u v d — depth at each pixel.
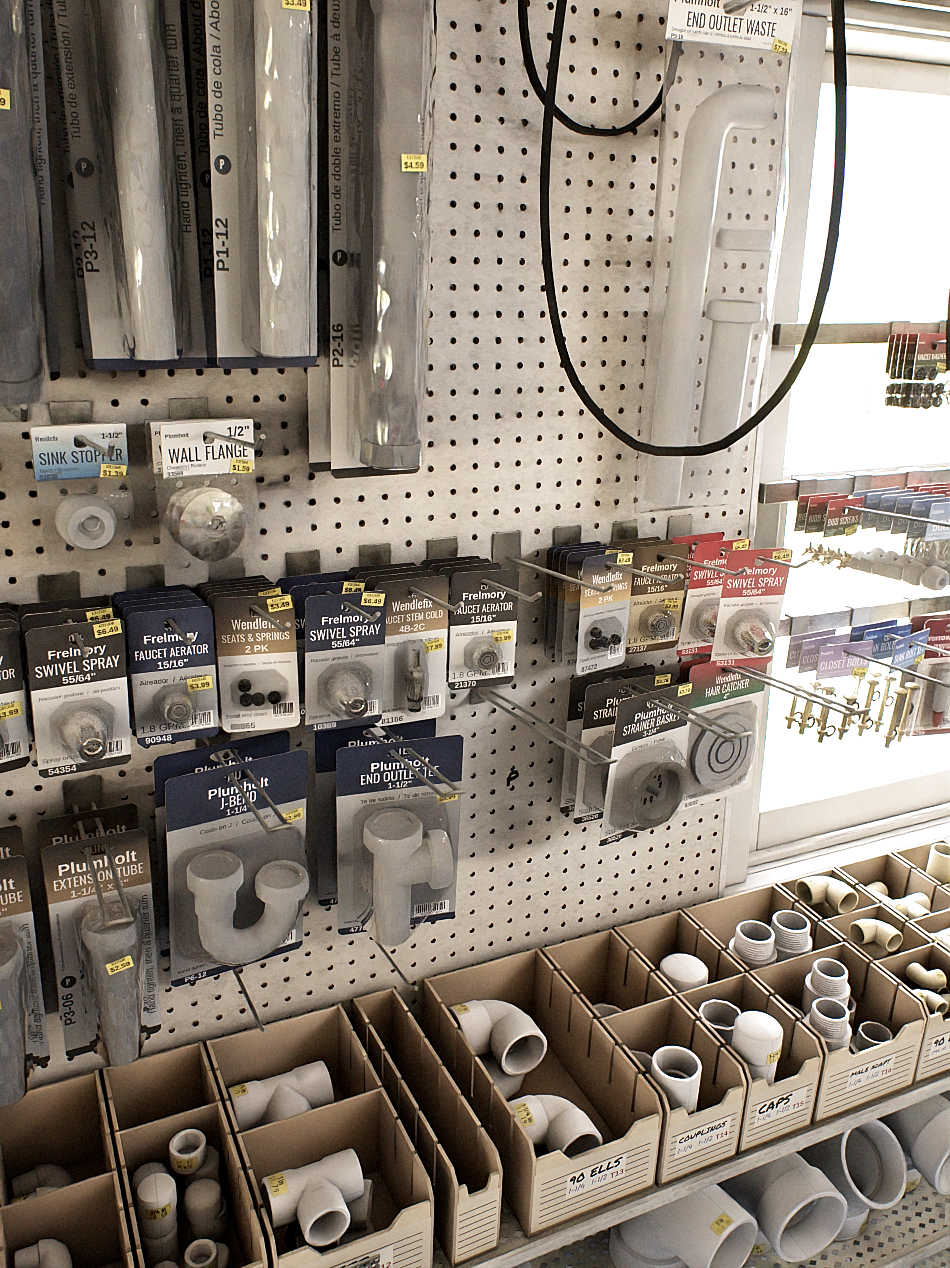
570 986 1.267
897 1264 1.343
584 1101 1.243
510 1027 1.194
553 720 1.257
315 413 1.017
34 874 1.042
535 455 1.151
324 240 0.965
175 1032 1.155
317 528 1.068
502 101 1.032
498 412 1.119
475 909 1.284
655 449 1.001
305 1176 0.988
